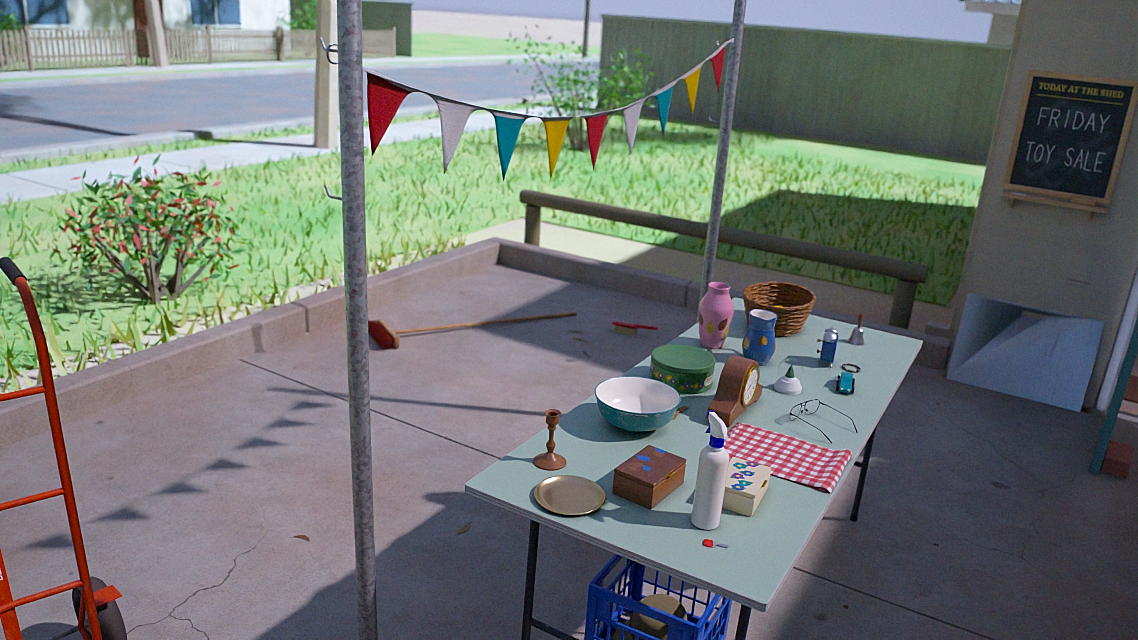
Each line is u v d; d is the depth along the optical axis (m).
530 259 6.164
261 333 4.489
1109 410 3.641
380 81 1.806
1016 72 4.224
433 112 14.105
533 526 2.180
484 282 5.855
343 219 1.740
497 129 2.184
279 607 2.629
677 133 13.441
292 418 3.818
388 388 4.176
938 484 3.597
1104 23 3.963
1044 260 4.397
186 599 2.631
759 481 1.983
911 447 3.908
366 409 1.896
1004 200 4.420
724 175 3.533
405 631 2.568
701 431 2.339
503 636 2.575
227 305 5.074
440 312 5.240
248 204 7.472
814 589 2.877
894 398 4.422
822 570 2.981
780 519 1.945
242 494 3.212
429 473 3.447
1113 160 4.097
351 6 1.584
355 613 2.629
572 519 1.897
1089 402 4.465
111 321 4.460
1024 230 4.409
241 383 4.124
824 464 2.186
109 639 2.255
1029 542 3.210
